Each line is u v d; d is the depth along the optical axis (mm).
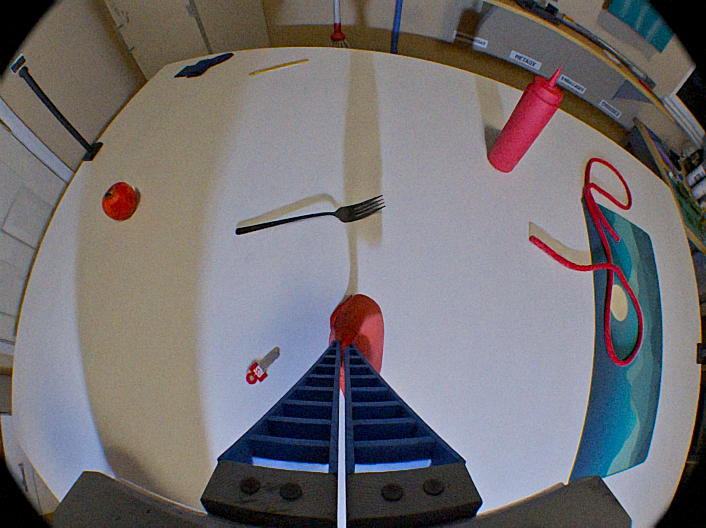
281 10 758
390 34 814
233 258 323
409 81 457
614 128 725
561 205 356
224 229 338
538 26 531
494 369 274
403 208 346
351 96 433
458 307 301
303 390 81
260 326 294
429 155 380
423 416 259
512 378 269
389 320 297
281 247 328
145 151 407
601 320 285
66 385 244
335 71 469
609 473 191
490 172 372
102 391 251
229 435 249
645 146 568
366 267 319
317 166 372
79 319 287
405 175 366
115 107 744
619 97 560
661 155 497
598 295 299
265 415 64
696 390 196
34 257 529
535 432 242
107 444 221
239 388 269
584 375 261
